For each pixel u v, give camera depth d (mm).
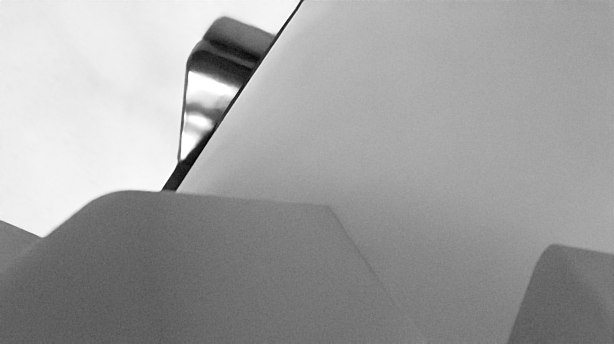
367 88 148
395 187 136
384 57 153
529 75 154
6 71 321
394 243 134
